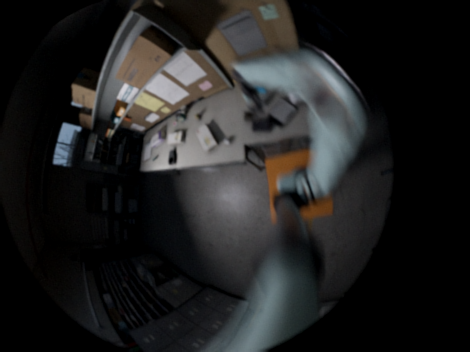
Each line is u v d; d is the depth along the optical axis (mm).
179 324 523
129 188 3687
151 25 303
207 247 1665
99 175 2915
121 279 1277
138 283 1290
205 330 435
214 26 357
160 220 2613
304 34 693
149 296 1083
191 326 501
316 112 60
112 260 1990
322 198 168
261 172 1366
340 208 584
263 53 476
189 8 244
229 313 691
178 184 2361
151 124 1552
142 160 1757
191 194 2089
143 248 3089
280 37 310
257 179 1388
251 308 805
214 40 457
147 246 2937
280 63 73
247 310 795
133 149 3775
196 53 548
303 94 65
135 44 310
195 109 1113
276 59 78
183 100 1065
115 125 1130
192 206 2029
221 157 839
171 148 1265
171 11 256
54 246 1102
